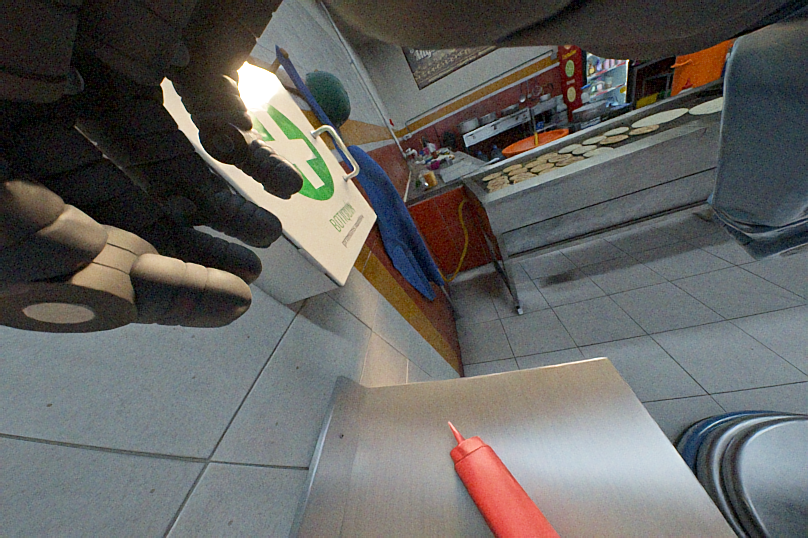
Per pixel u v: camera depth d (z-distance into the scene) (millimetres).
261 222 83
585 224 920
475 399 308
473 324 1458
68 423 124
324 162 364
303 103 641
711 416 626
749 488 395
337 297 456
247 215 79
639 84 3148
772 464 403
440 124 3835
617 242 1439
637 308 1052
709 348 793
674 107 893
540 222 928
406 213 806
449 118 3754
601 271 1322
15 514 94
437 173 1863
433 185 1511
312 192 297
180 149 59
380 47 3057
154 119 52
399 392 371
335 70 1199
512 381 306
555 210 843
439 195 1466
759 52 84
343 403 337
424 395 347
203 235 65
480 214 1102
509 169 1091
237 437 208
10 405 107
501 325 1354
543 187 777
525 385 294
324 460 267
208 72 59
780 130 105
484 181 1134
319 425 299
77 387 133
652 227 1396
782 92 88
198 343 211
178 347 195
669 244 1240
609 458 200
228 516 174
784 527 337
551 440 233
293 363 304
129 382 157
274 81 306
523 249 1044
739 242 271
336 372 371
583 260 1456
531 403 273
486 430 271
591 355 989
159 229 55
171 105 152
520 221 890
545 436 239
